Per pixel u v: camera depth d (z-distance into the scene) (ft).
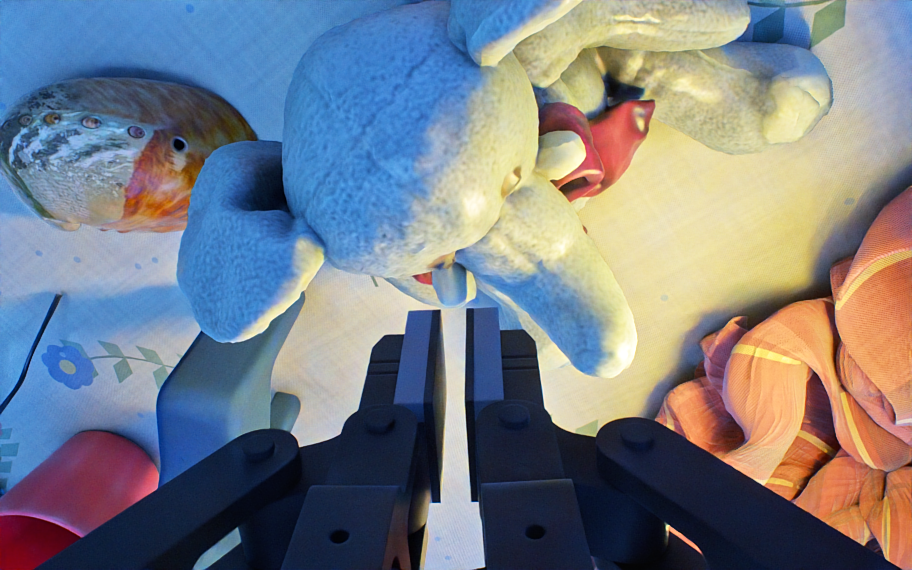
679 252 1.495
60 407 1.970
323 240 0.882
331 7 1.357
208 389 1.353
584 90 1.113
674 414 1.583
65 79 1.508
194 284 0.918
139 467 1.949
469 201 0.827
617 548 0.403
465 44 0.808
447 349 1.690
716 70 1.192
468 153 0.813
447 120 0.801
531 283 0.950
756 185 1.399
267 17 1.386
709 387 1.513
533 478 0.375
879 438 1.459
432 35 0.819
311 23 1.378
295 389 1.818
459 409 1.779
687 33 1.088
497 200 0.865
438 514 1.969
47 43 1.476
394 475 0.383
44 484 1.777
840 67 1.278
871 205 1.386
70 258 1.728
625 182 1.439
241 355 1.438
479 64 0.802
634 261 1.520
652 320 1.580
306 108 0.849
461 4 0.780
